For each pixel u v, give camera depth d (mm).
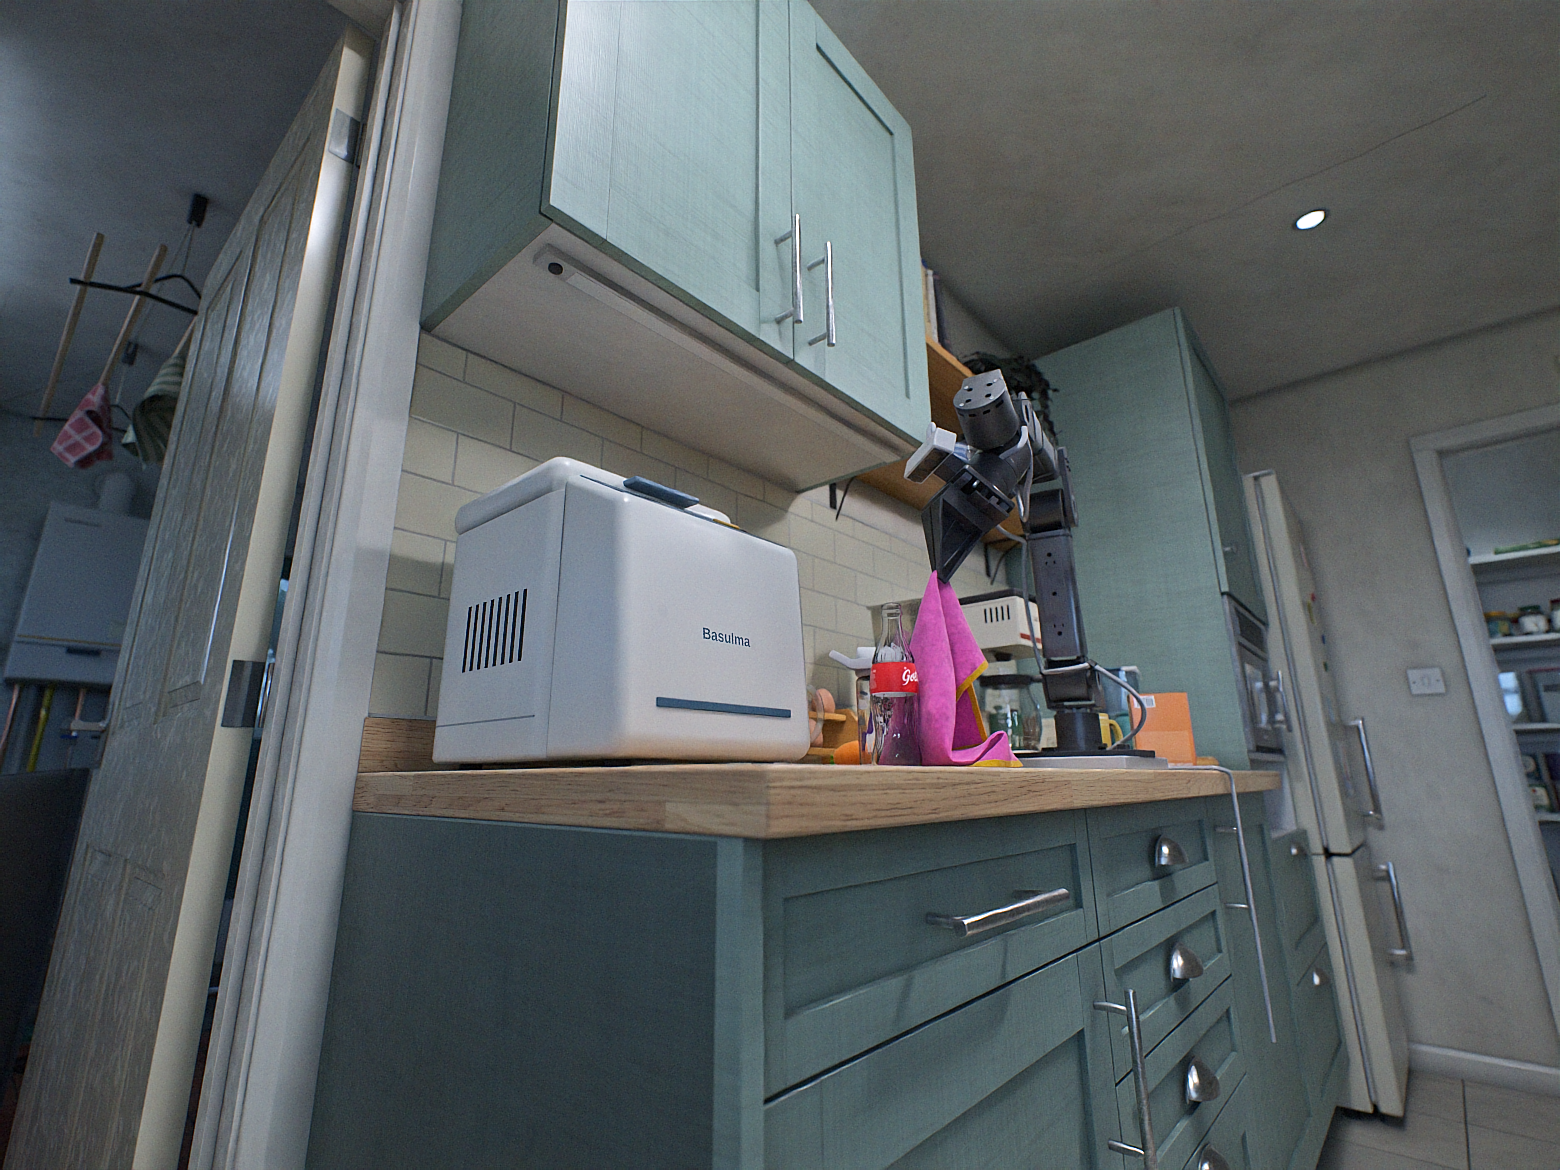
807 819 423
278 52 1544
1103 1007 764
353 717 799
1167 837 1069
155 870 901
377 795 745
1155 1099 879
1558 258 2184
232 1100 689
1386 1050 1922
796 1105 429
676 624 638
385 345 899
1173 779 1017
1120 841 945
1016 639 1386
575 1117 457
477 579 774
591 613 623
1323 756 2124
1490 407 2478
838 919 499
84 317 2423
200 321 1562
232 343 1235
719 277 929
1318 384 2824
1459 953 2283
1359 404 2724
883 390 1203
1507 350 2476
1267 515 2334
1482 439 2475
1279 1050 1408
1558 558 2788
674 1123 403
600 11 849
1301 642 2211
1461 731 2374
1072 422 2200
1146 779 924
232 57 1554
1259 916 1483
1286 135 1758
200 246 2104
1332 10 1471
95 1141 834
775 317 1005
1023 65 1582
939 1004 558
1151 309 2412
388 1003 649
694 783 440
